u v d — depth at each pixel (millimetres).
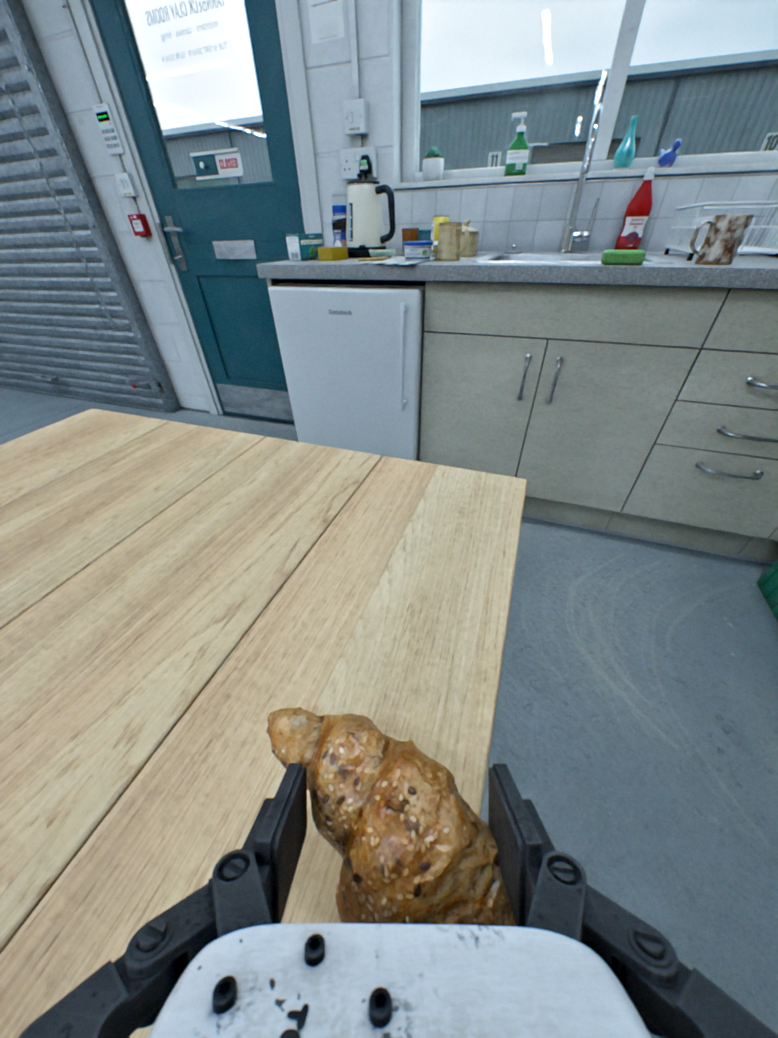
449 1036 64
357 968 75
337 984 72
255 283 1899
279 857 116
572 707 948
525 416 1250
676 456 1160
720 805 779
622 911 98
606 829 754
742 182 1123
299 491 445
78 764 219
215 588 326
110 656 275
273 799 130
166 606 311
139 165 1717
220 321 2109
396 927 85
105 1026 79
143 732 232
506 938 82
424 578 331
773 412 1003
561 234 1347
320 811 144
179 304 2092
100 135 1695
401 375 1229
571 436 1237
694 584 1262
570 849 731
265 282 1878
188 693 252
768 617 1149
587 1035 65
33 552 368
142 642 284
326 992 71
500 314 1091
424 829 131
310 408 1494
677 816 767
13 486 468
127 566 350
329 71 1301
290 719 169
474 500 423
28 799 205
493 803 142
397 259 1212
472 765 215
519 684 1000
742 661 1036
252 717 239
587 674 1017
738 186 1131
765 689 972
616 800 792
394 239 1540
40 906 171
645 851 725
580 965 77
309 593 320
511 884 120
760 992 584
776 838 734
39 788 209
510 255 1350
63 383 2844
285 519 402
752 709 933
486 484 449
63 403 2781
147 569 346
